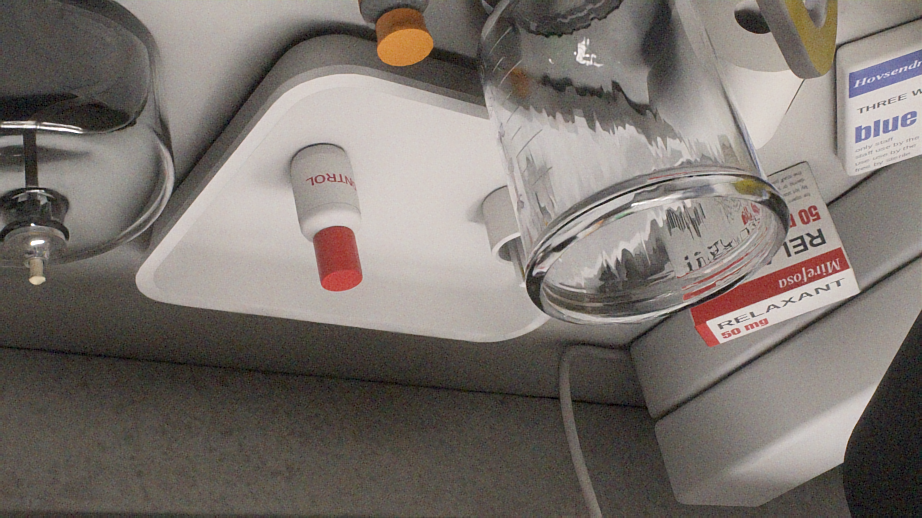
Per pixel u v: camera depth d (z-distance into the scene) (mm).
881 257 604
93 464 579
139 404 609
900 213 599
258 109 443
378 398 699
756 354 660
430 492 686
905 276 592
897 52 506
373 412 692
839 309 621
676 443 692
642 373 720
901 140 563
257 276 546
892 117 544
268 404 653
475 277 617
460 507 693
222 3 419
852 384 607
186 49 435
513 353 714
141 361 622
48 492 559
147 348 616
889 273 604
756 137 469
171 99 457
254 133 435
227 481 615
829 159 597
